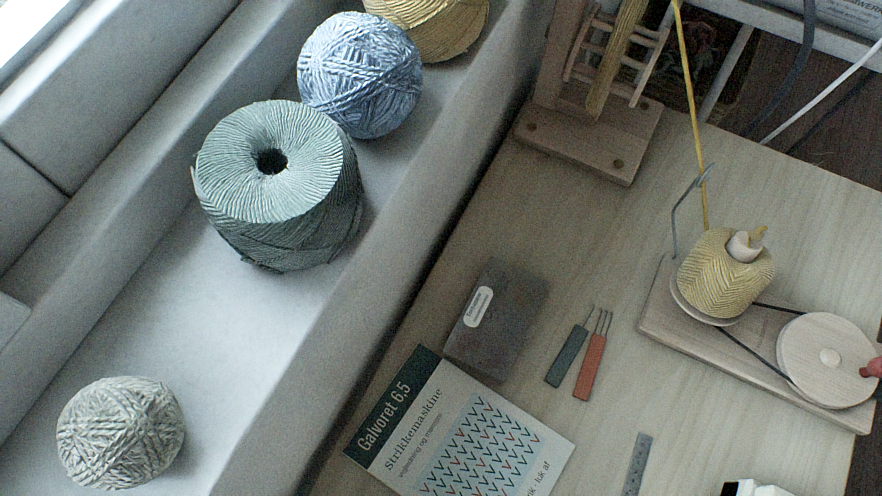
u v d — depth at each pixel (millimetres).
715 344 693
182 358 351
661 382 692
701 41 1709
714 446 665
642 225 774
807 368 664
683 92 1548
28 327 309
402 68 363
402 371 685
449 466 645
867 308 735
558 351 704
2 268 318
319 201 319
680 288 658
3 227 307
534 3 691
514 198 785
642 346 709
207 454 330
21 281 315
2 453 328
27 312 304
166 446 302
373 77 356
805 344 675
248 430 336
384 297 631
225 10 391
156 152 349
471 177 795
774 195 796
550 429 663
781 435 671
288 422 505
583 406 679
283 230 317
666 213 781
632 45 1712
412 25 401
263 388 345
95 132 336
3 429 323
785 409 683
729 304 624
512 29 645
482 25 442
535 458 650
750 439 669
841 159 1701
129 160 346
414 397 674
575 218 775
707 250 619
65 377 345
